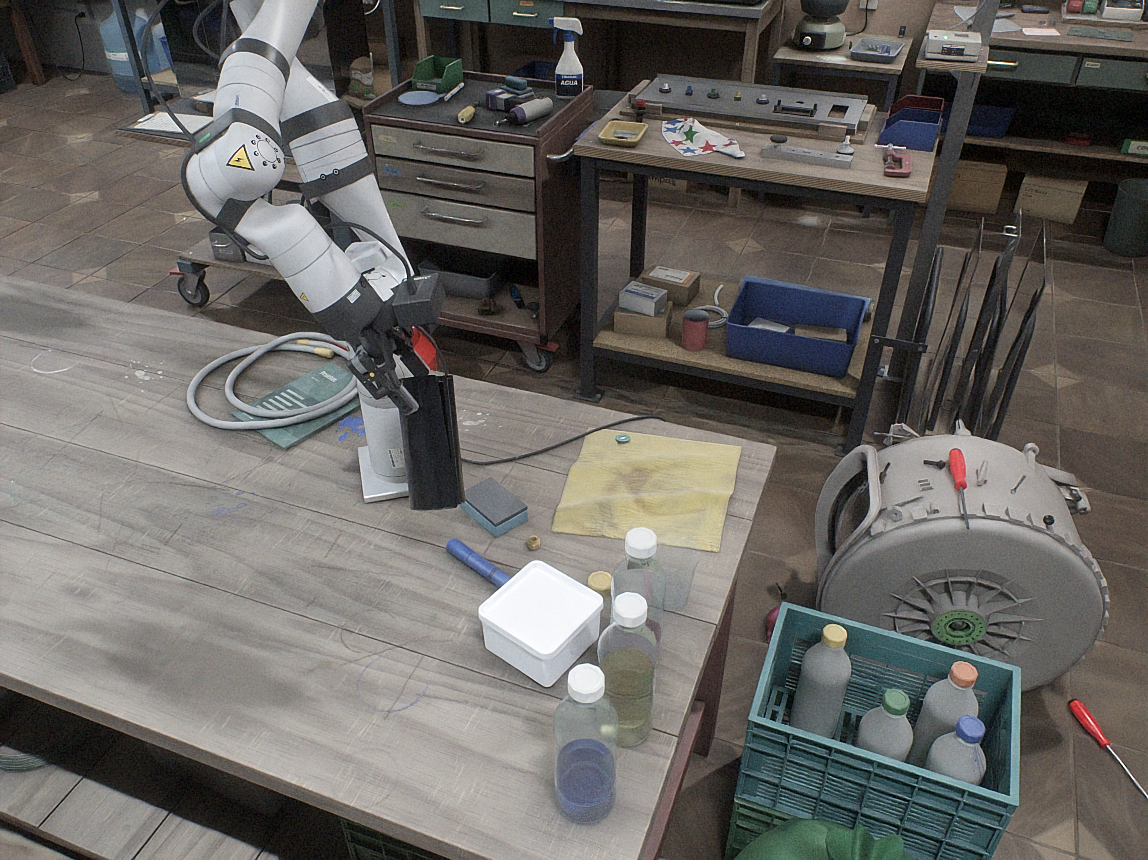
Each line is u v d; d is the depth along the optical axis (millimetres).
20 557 1328
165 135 2952
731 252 3763
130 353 1756
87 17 5478
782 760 1668
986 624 1832
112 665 1175
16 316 1865
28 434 1557
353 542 1348
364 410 1366
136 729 1116
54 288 1958
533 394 1644
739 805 1617
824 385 2620
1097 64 3337
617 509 1391
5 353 1757
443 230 2835
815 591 2294
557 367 3097
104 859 1565
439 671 1164
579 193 2933
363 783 1042
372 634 1212
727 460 1489
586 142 2461
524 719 1107
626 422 1577
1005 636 1877
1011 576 1766
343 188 1207
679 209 4097
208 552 1334
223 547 1341
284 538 1356
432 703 1126
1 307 1893
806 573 2342
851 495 2033
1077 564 1727
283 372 1703
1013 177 4170
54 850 1779
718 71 4373
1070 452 2725
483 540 1350
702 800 1851
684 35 4337
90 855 1581
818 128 2453
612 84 4529
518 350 3181
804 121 2471
